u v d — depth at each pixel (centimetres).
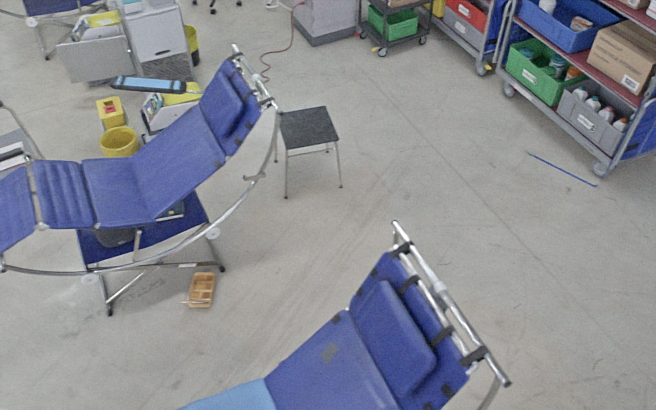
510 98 471.0
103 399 301.6
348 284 348.8
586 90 418.6
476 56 475.8
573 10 423.5
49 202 292.0
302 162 422.5
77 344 323.7
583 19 402.3
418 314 194.6
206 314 335.8
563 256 361.1
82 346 322.8
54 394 303.8
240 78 309.8
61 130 450.8
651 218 381.4
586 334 323.8
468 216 384.7
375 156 425.8
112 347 322.1
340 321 226.2
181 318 334.2
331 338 226.0
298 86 486.0
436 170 414.9
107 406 299.0
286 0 585.8
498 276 351.4
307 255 364.2
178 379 308.7
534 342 320.8
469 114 457.7
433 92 477.9
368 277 217.4
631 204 390.1
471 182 406.2
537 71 423.0
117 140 411.7
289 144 367.6
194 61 503.9
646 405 295.7
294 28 549.0
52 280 353.7
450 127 447.2
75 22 561.7
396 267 204.8
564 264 356.9
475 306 337.1
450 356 182.7
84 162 327.4
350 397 212.2
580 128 403.0
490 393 181.9
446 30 502.0
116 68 468.9
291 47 526.7
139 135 445.5
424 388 191.0
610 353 315.7
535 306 336.6
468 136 439.7
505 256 361.7
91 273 306.1
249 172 416.0
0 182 308.5
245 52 522.1
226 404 232.7
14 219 287.4
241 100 304.8
